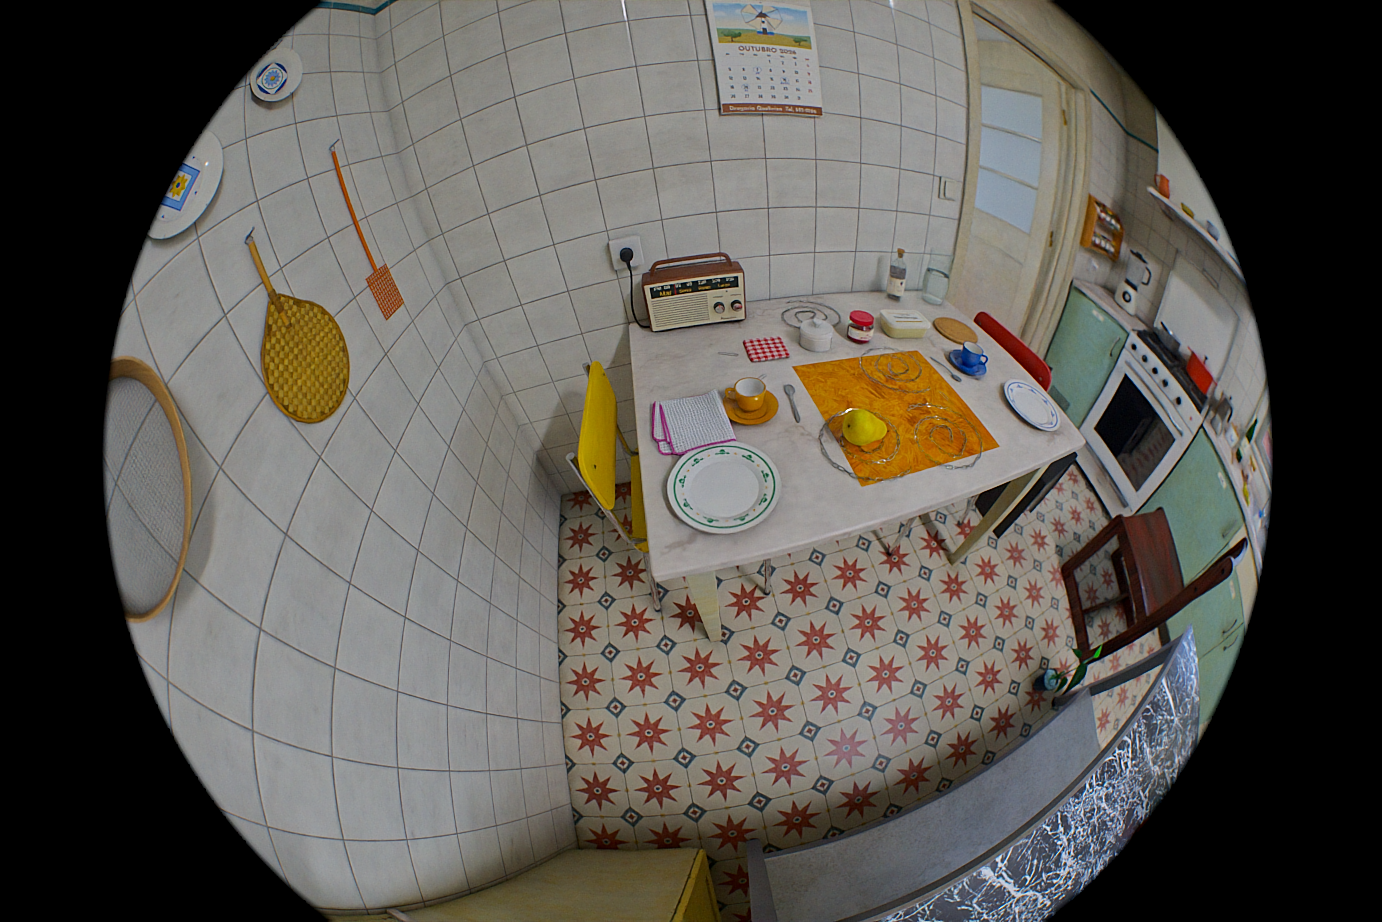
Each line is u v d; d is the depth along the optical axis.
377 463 0.537
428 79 0.372
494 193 0.694
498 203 0.718
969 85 0.447
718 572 1.309
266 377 0.263
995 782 0.457
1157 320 0.616
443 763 0.428
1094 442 1.098
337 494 0.418
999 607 0.994
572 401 1.259
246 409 0.229
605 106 0.587
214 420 0.165
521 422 1.284
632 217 0.833
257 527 0.234
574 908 0.267
